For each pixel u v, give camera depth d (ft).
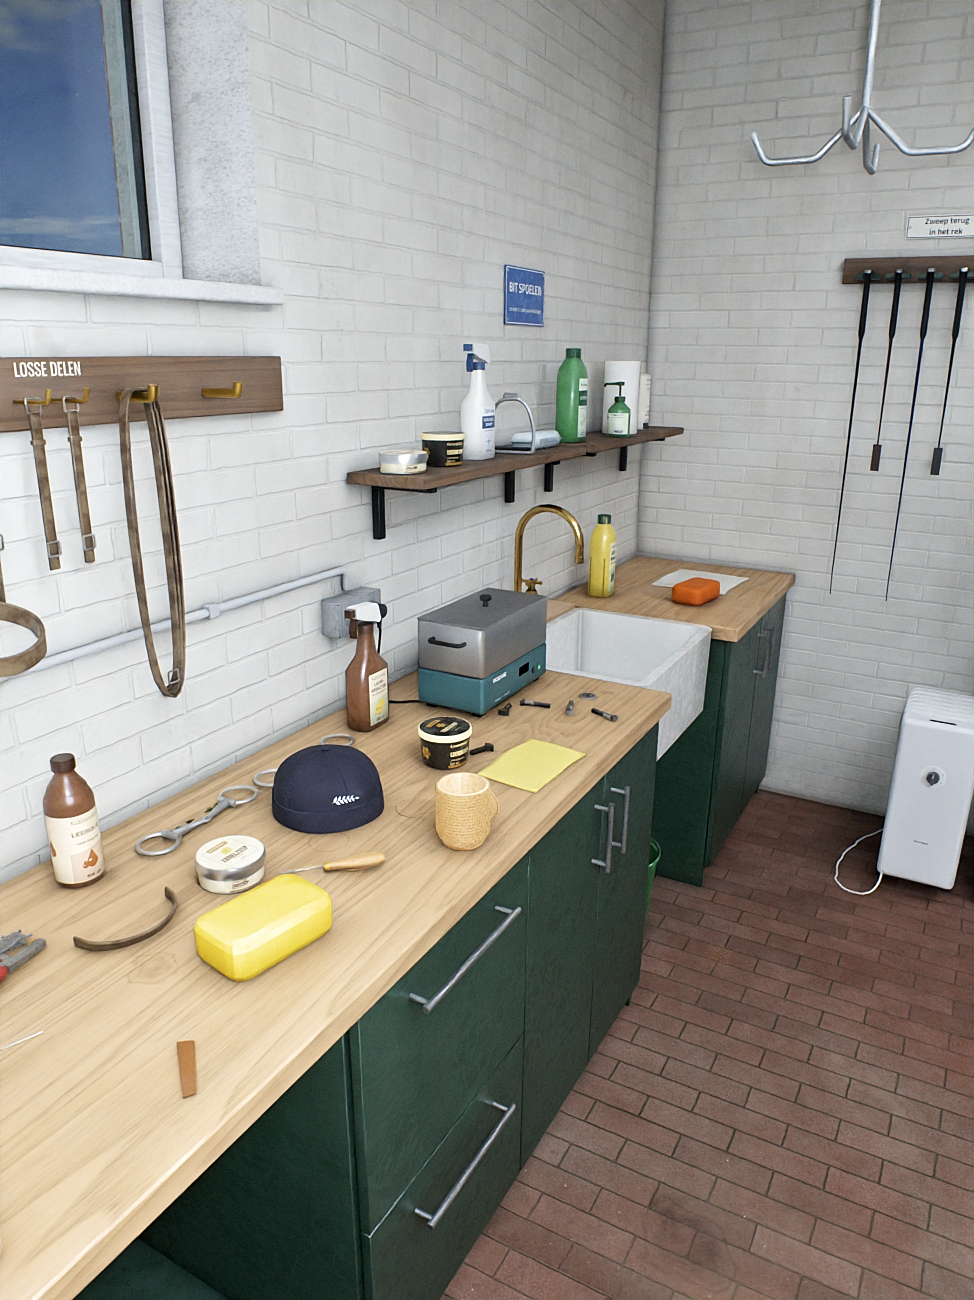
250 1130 4.464
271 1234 4.646
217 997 3.677
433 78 6.509
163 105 5.301
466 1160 5.159
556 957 5.922
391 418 6.752
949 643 10.386
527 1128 5.980
